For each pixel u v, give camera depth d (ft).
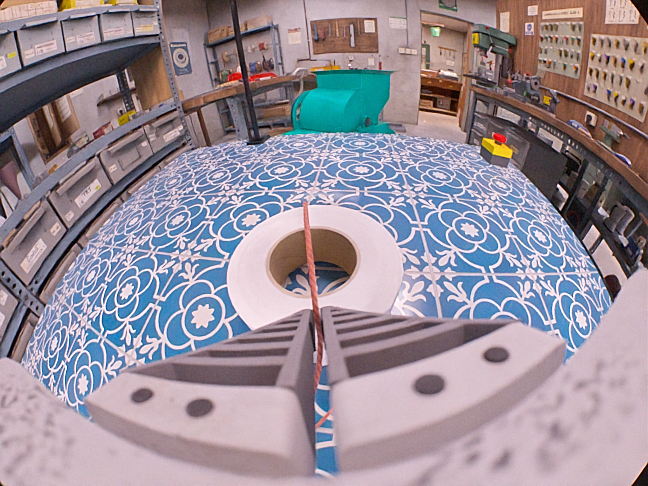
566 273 0.582
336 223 0.706
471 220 0.915
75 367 0.446
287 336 0.182
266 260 0.615
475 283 0.667
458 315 0.595
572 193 2.212
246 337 0.184
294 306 0.501
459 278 0.695
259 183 1.328
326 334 0.168
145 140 1.933
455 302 0.630
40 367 0.353
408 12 5.738
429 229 0.895
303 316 0.254
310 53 8.463
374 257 0.589
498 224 0.876
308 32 7.561
